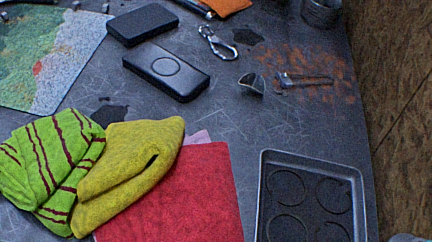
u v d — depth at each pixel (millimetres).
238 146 607
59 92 652
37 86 659
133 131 553
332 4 736
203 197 496
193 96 641
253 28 732
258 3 773
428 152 427
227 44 694
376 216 557
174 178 512
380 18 580
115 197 500
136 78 667
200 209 494
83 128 523
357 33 688
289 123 628
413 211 454
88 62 686
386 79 557
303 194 569
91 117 629
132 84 661
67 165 515
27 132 572
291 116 634
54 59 687
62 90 654
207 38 705
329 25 732
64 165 514
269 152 583
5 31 731
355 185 571
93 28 724
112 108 637
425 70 439
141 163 482
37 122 579
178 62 657
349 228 546
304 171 586
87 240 545
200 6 731
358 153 606
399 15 513
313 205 562
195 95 644
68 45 703
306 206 561
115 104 642
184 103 643
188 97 631
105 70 676
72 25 730
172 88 632
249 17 748
